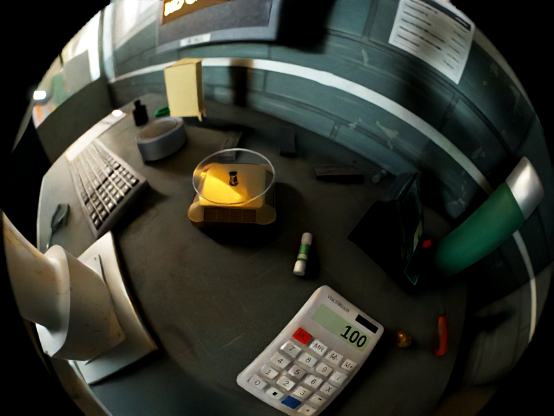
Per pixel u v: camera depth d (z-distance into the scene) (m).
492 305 0.287
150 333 0.138
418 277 0.199
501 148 0.121
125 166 0.244
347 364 0.135
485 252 0.136
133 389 0.083
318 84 0.303
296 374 0.129
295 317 0.167
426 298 0.200
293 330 0.156
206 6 0.135
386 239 0.196
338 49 0.219
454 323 0.172
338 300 0.176
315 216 0.257
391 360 0.149
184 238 0.211
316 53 0.246
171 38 0.221
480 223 0.142
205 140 0.331
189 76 0.272
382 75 0.218
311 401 0.111
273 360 0.136
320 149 0.357
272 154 0.324
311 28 0.200
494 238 0.115
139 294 0.159
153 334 0.138
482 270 0.300
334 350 0.146
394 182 0.211
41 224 0.137
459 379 0.205
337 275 0.212
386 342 0.164
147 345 0.120
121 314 0.129
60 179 0.223
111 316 0.119
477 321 0.334
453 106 0.165
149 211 0.224
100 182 0.220
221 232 0.224
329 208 0.269
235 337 0.158
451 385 0.219
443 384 0.103
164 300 0.164
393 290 0.206
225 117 0.397
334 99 0.313
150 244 0.198
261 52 0.289
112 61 0.454
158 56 0.377
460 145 0.204
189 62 0.258
